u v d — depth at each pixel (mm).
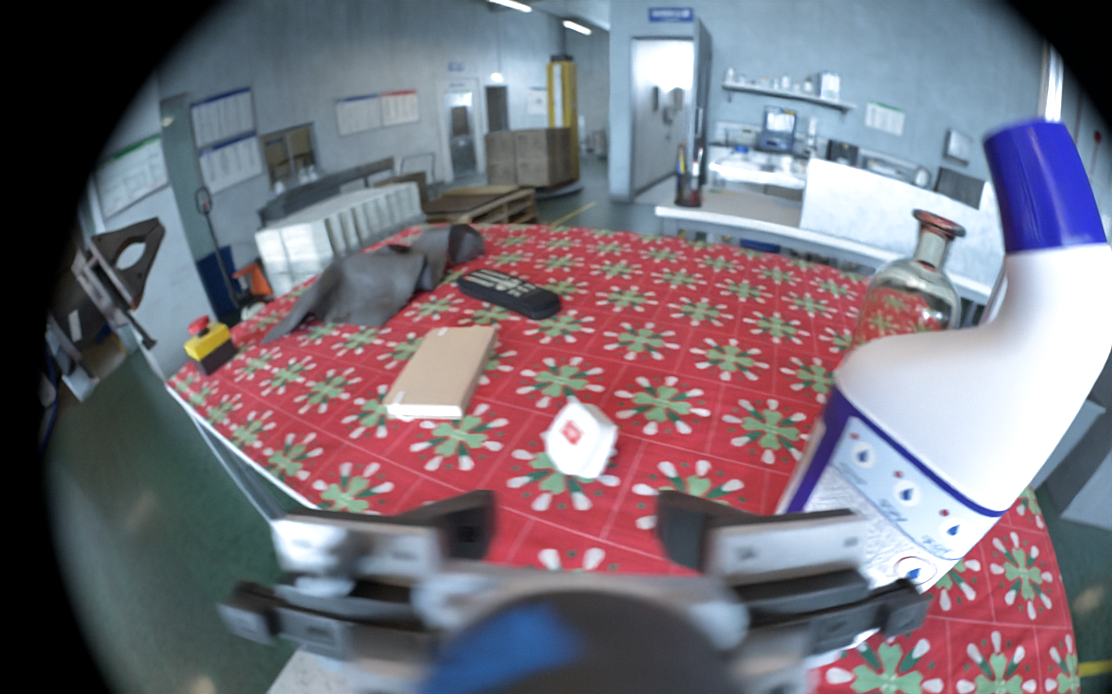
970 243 754
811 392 379
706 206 1077
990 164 69
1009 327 80
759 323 486
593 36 8531
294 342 474
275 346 470
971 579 211
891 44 2320
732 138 3264
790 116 3105
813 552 86
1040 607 176
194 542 1003
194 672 646
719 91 3400
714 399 369
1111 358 812
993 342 85
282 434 329
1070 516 1025
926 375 105
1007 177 64
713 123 3664
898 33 2194
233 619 61
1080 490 948
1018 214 65
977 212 696
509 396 372
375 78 4414
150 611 729
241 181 3195
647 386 383
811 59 2811
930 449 108
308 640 68
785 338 459
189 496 1164
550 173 4732
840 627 79
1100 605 688
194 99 1975
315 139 4037
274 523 663
